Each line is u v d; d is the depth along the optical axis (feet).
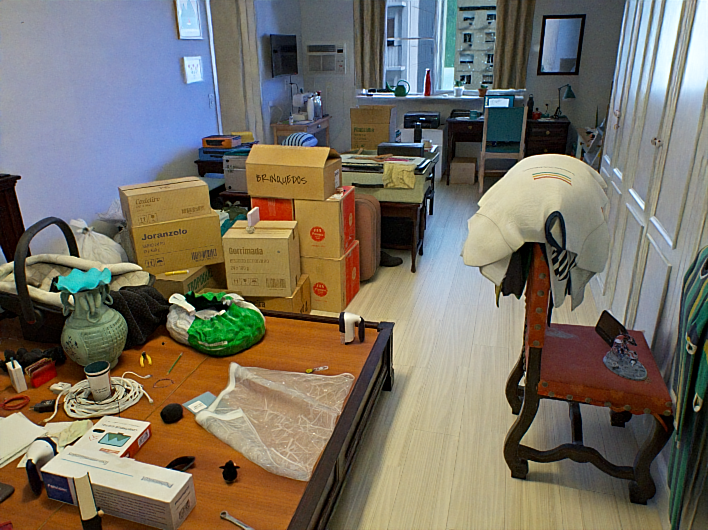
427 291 12.153
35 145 10.188
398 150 13.868
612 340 6.861
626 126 9.903
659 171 7.390
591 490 6.712
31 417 6.563
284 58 20.084
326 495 5.889
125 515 5.098
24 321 7.679
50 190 10.614
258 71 18.831
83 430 6.235
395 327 10.641
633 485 6.470
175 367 7.532
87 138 11.434
